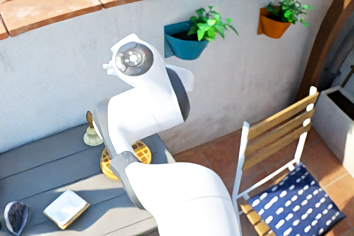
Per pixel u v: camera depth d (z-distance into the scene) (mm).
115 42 1192
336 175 1547
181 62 1352
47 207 1193
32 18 1040
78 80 1291
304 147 1715
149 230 1128
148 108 604
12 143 1463
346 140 1484
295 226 974
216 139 1896
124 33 1168
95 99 1395
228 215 408
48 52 1154
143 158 1243
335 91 1577
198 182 441
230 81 1531
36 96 1297
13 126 1387
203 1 1116
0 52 1101
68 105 1380
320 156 1648
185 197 434
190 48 1185
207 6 1139
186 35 1192
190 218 413
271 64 1507
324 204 984
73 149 1376
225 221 400
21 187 1320
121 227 1146
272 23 1183
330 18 1200
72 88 1315
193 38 1178
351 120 1410
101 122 635
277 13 1150
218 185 440
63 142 1407
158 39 1226
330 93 1577
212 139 1898
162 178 482
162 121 608
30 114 1362
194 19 1132
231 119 1795
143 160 1238
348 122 1429
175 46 1214
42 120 1406
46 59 1175
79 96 1358
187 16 1163
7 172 1374
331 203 983
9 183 1342
